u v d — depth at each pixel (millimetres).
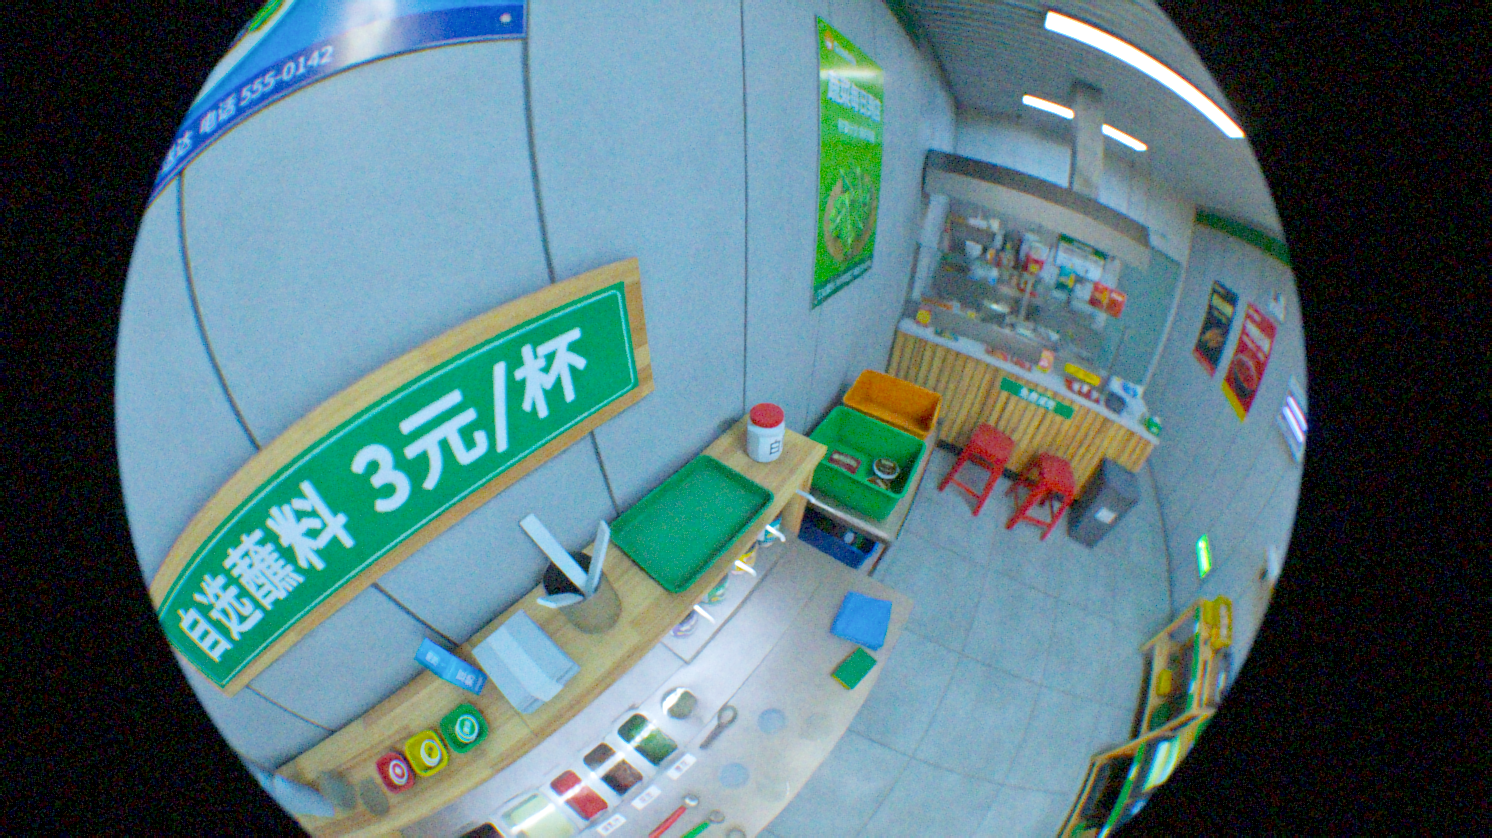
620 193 437
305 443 204
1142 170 1325
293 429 191
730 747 580
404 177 227
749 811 436
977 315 2262
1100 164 994
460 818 291
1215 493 689
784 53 536
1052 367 1758
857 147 925
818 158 781
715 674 740
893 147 1212
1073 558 1502
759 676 730
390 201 227
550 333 414
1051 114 1612
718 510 689
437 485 348
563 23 252
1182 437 1364
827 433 1314
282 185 121
